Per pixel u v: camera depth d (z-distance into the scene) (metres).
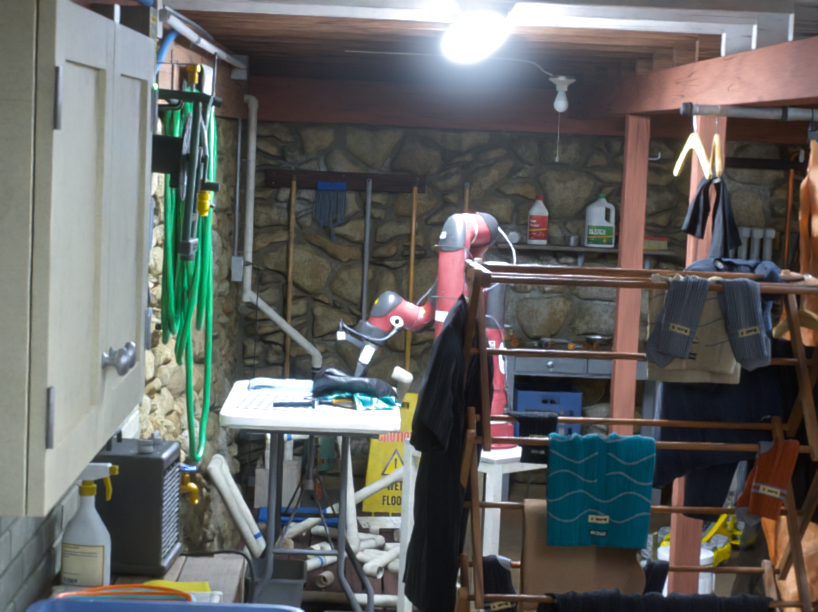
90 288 2.014
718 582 7.219
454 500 3.987
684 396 4.254
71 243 1.867
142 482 3.407
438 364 3.870
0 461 1.715
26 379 1.709
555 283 3.882
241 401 5.634
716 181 4.847
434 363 3.863
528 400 8.630
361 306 9.016
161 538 3.420
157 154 4.451
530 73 8.711
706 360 4.014
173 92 4.345
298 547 7.134
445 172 8.907
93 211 2.013
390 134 8.876
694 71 5.542
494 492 5.514
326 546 6.840
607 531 3.925
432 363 3.876
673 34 5.489
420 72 8.896
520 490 8.950
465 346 4.010
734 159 8.802
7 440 1.714
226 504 6.527
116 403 2.220
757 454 3.978
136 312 2.444
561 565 4.081
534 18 5.071
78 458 1.926
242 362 9.029
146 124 2.420
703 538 7.471
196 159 4.406
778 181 9.015
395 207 8.947
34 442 1.716
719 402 4.279
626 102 6.943
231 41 7.055
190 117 4.492
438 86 8.846
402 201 8.921
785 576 4.309
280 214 8.902
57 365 1.763
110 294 2.124
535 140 8.955
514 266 4.080
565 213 8.960
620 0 4.270
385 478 7.061
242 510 6.725
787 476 3.946
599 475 3.907
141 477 3.407
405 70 8.893
